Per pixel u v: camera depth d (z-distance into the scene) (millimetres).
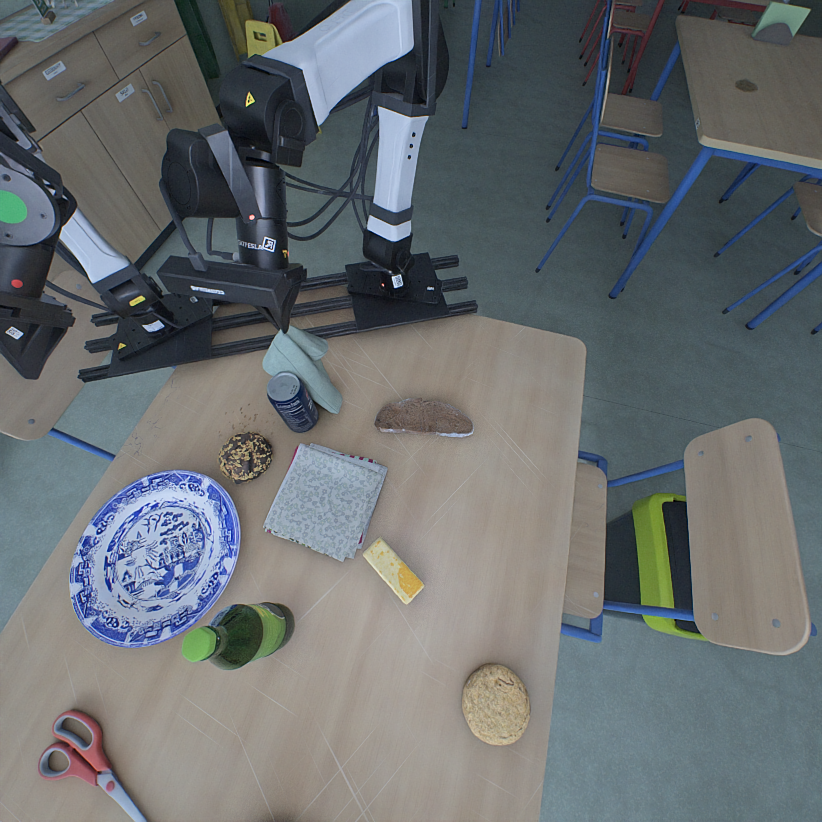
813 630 462
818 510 1347
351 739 466
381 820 430
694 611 602
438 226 2070
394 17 390
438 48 446
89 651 507
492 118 2628
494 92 2815
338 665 503
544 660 506
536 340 759
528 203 2172
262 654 412
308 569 560
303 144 367
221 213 360
